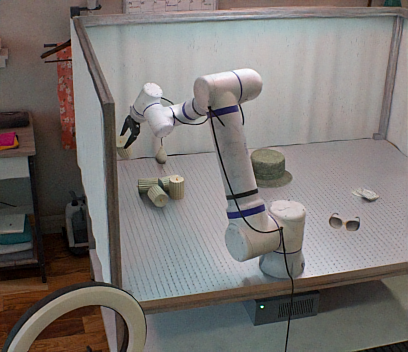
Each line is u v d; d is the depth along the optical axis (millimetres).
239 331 3227
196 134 3777
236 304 3423
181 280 2704
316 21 3655
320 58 3771
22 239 3788
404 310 3393
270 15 3520
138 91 3575
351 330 3245
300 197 3376
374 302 3454
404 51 3778
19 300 3766
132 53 3464
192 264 2811
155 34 3452
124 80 3520
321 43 3729
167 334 3194
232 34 3567
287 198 3363
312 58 3751
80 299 1289
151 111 3077
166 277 2720
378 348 3463
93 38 3377
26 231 3828
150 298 2589
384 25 3782
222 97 2553
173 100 3659
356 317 3338
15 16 3764
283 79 3772
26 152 3496
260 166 3455
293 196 3384
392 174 3643
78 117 3289
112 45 3420
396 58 3844
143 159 3738
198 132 3778
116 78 3511
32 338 1255
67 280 3963
